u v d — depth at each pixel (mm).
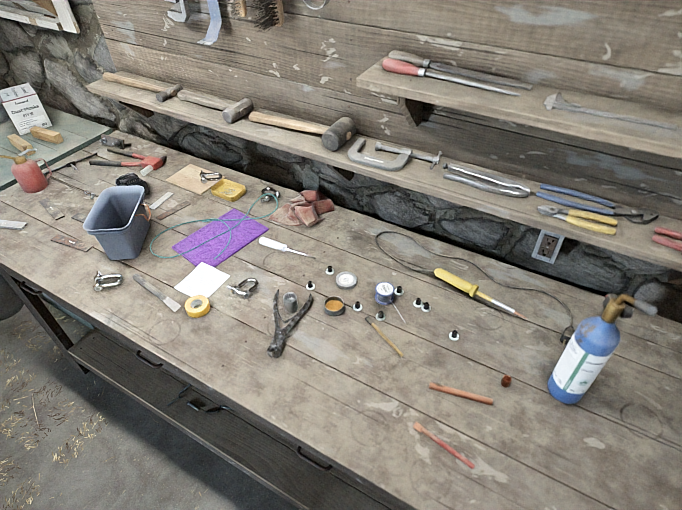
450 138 1151
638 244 932
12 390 2061
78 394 2040
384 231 1428
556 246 1153
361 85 1014
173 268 1335
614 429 957
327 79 1231
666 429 955
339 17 1104
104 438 1890
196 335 1156
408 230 1438
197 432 1694
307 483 1554
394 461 918
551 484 880
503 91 932
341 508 1495
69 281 1305
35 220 1514
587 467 902
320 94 1274
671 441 936
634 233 957
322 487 1544
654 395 1011
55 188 1648
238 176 1681
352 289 1260
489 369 1068
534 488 876
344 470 931
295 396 1027
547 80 952
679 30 794
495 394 1021
